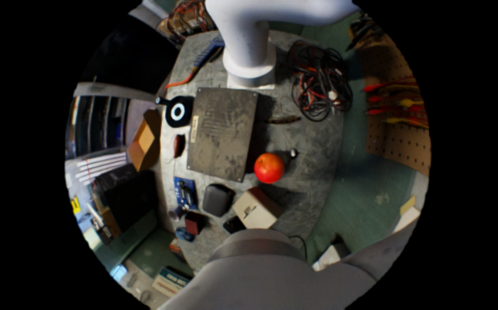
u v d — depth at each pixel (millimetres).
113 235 356
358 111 215
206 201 342
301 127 309
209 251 430
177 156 342
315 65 212
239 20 77
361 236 122
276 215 241
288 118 309
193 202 367
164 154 361
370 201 142
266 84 292
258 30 105
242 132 259
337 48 226
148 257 765
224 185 356
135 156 1125
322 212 339
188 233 375
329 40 253
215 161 274
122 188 735
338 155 310
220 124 261
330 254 163
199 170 284
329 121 297
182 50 291
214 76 305
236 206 293
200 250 437
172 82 316
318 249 265
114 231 407
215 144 269
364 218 141
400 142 67
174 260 984
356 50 125
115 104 1013
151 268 597
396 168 81
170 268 799
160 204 1445
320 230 308
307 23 69
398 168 75
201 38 278
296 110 303
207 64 299
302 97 276
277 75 290
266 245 56
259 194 291
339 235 204
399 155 70
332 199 304
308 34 438
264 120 303
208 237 407
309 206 345
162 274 584
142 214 1009
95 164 637
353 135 245
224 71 300
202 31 432
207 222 390
